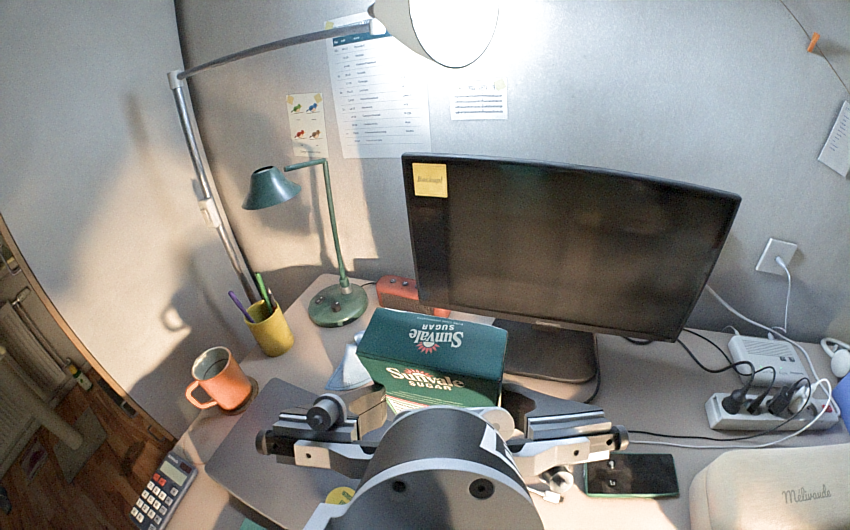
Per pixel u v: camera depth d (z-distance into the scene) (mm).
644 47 400
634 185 384
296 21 477
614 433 138
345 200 715
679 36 371
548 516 369
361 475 113
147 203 559
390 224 727
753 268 560
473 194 448
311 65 532
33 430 740
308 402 486
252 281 973
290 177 711
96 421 959
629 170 530
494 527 68
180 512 309
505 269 514
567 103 490
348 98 564
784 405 389
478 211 463
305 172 693
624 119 480
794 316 589
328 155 652
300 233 814
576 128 512
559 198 421
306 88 565
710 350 597
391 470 72
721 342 613
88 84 324
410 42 326
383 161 635
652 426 471
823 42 273
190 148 498
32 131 235
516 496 70
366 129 598
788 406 410
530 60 461
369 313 706
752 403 428
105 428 958
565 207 427
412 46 334
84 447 824
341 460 116
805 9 256
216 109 630
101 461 817
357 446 126
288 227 812
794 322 598
